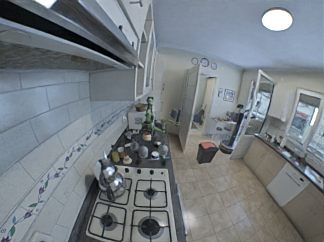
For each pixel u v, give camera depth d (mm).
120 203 370
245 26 613
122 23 161
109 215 272
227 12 508
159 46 1967
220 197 1157
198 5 529
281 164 882
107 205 329
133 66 397
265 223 453
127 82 439
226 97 2799
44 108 130
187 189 1338
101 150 594
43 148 121
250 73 2155
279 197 653
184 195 1225
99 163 342
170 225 313
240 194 1138
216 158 2154
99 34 89
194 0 456
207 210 959
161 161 811
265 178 1151
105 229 197
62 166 204
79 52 100
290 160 717
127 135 1011
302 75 562
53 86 155
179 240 232
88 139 440
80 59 133
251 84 2212
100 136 590
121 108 1006
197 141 2867
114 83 427
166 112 2774
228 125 3296
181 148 2450
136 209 364
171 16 824
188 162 1978
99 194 369
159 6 602
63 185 175
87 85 384
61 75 181
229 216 799
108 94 445
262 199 888
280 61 858
